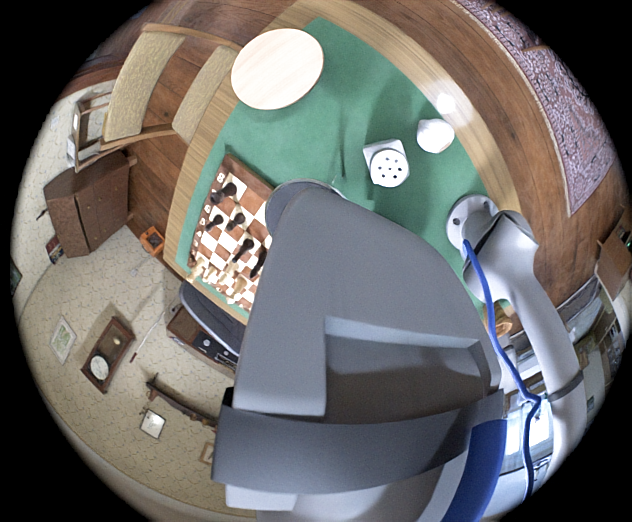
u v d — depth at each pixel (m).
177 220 0.401
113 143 0.284
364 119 0.212
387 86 0.173
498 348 0.139
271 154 0.269
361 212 0.072
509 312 0.359
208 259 0.442
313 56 0.124
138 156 1.032
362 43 0.134
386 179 0.175
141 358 1.137
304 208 0.053
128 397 0.806
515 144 0.550
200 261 0.438
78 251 0.806
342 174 0.271
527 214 0.750
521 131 0.482
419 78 0.153
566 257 0.737
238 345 0.768
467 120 0.169
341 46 0.143
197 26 0.318
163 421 0.931
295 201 0.054
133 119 0.295
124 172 0.976
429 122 0.166
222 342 0.689
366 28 0.114
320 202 0.061
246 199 0.314
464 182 0.228
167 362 1.328
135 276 1.444
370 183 0.270
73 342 0.542
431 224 0.286
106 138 0.241
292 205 0.052
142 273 1.524
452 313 0.050
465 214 0.240
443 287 0.059
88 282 0.933
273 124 0.237
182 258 0.494
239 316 0.620
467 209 0.236
